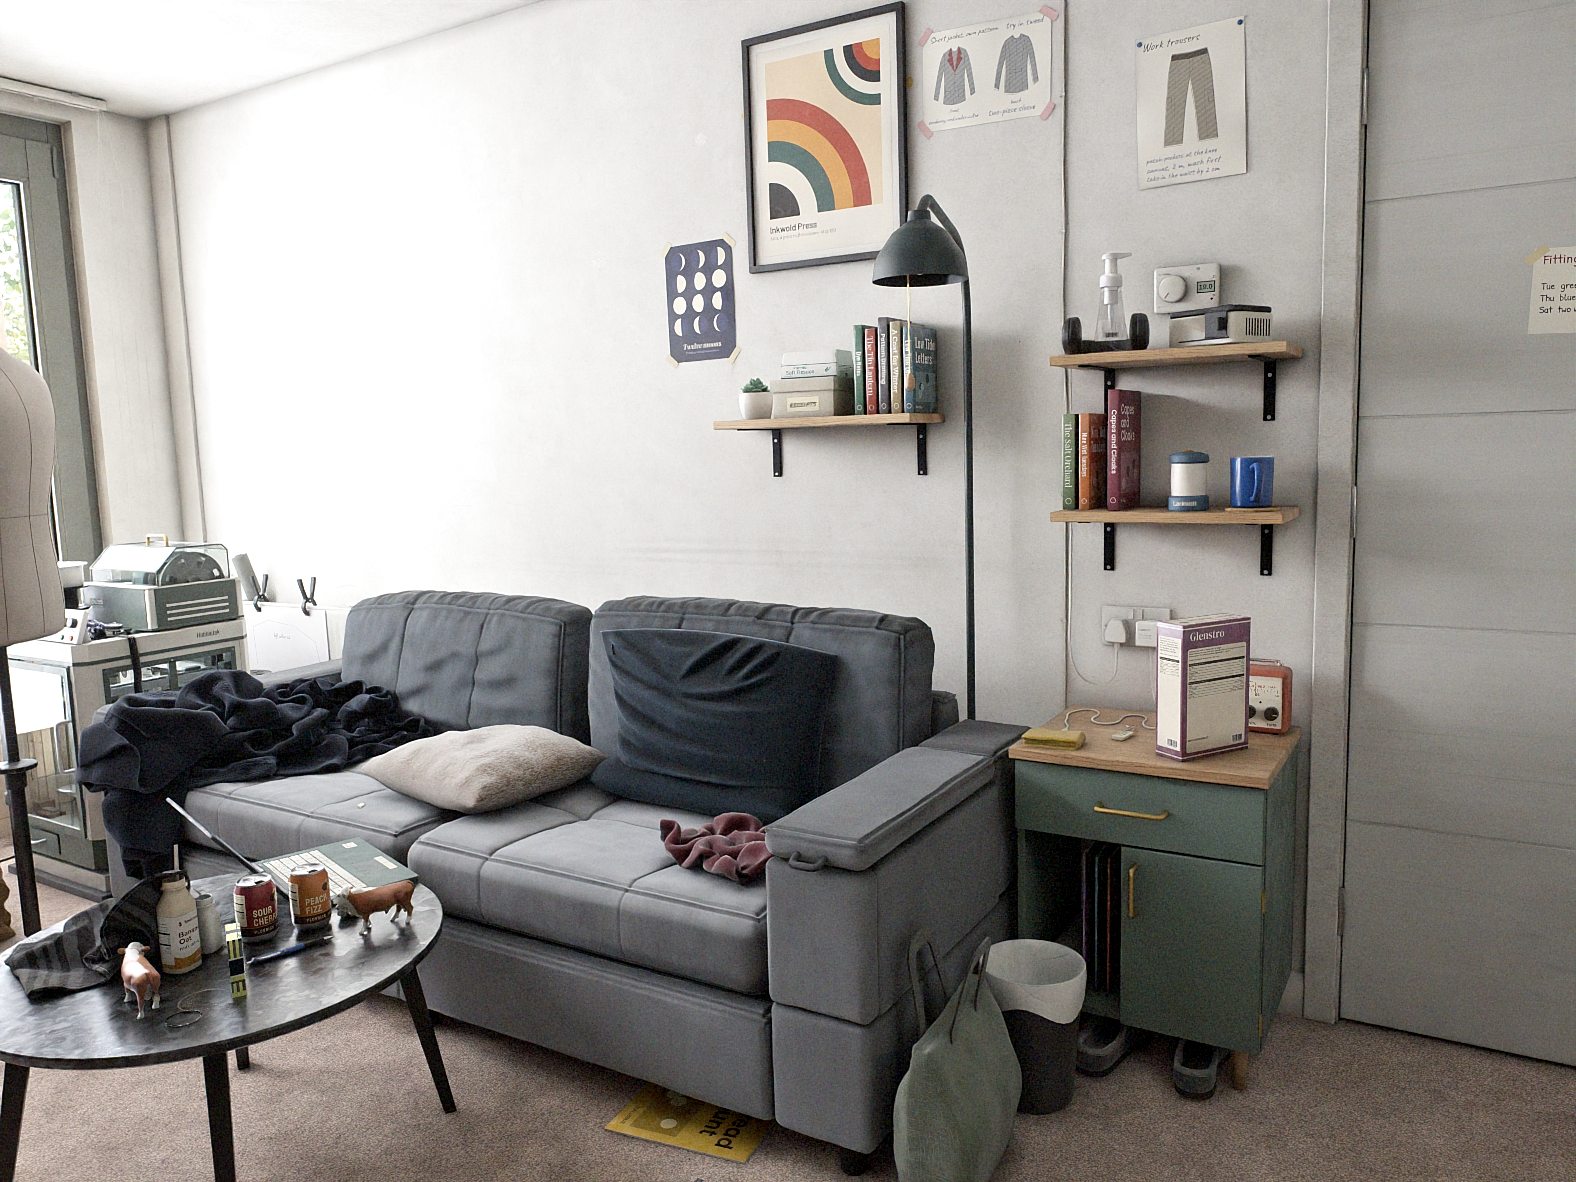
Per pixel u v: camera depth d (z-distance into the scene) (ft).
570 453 10.578
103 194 12.894
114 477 13.125
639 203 9.838
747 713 7.820
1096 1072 7.095
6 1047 5.254
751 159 9.169
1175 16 7.454
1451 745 7.145
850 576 9.208
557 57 10.105
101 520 13.195
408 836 7.921
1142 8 7.553
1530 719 6.908
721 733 7.872
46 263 12.539
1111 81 7.711
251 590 12.931
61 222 12.708
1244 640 6.915
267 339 12.654
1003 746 7.518
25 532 8.736
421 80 10.985
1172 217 7.614
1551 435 6.681
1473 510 6.931
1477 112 6.676
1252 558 7.615
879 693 7.733
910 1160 5.822
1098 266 7.903
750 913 6.360
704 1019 6.417
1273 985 7.040
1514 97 6.575
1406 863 7.358
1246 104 7.301
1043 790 7.175
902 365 8.285
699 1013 6.432
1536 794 6.938
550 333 10.529
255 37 10.768
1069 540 8.244
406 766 8.335
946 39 8.261
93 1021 5.481
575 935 6.934
